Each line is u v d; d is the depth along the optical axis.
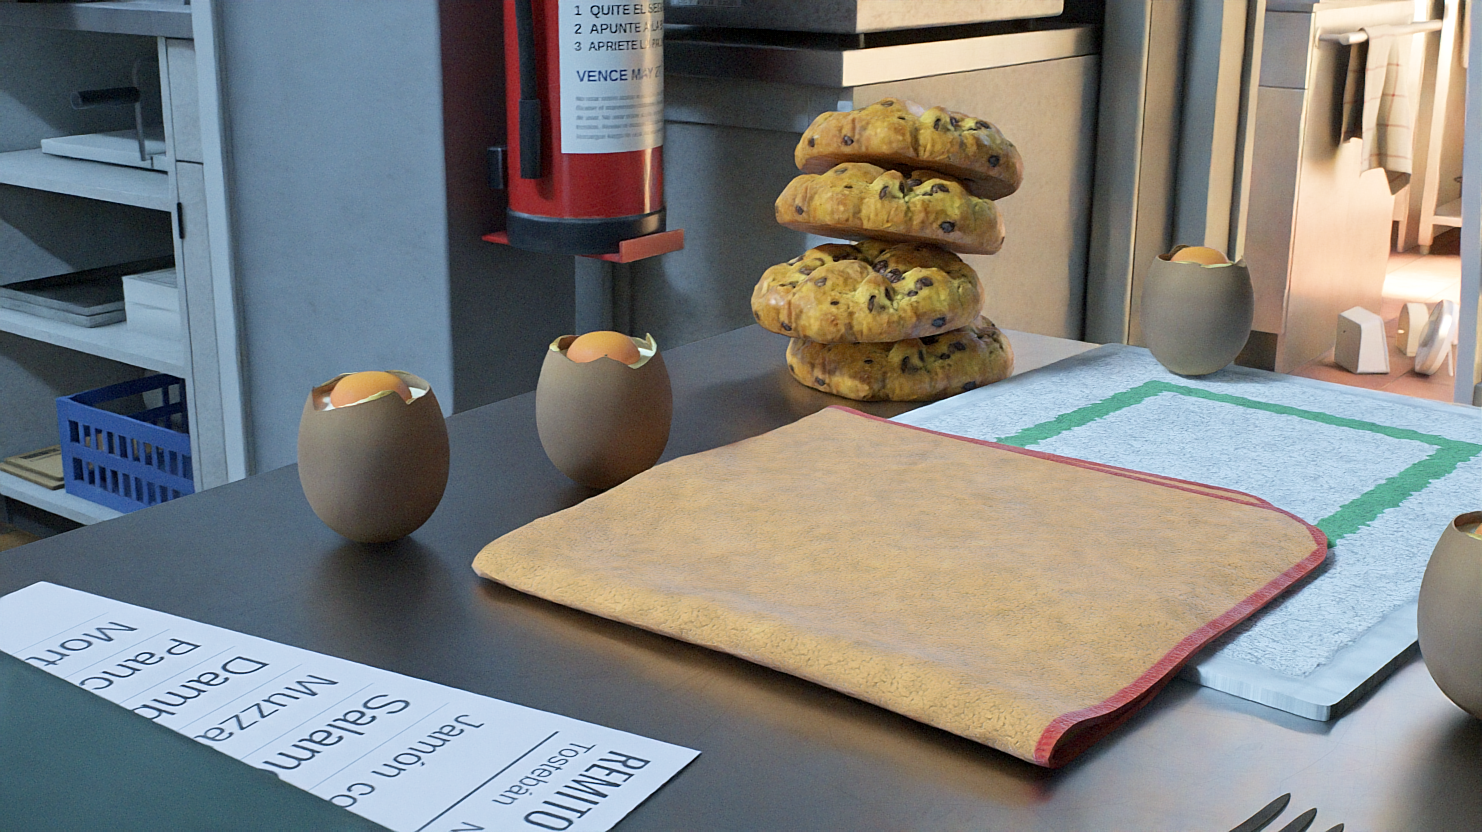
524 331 1.759
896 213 0.650
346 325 1.763
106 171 2.657
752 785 0.375
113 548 0.510
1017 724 0.382
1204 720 0.406
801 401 0.667
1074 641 0.427
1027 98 1.977
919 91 1.788
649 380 0.547
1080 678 0.408
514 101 1.587
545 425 0.551
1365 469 0.577
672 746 0.390
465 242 1.670
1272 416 0.637
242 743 0.390
